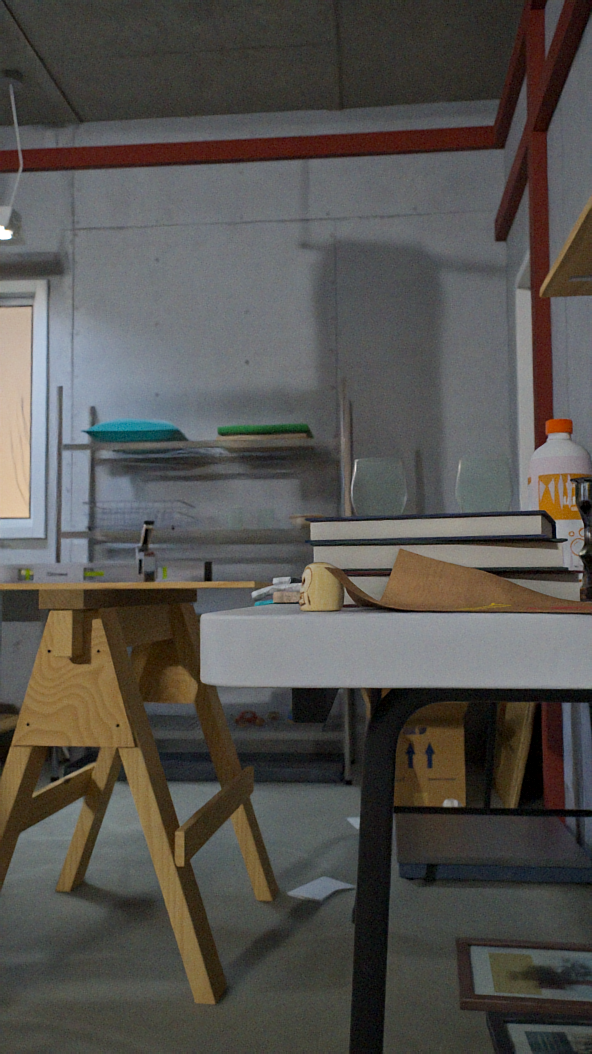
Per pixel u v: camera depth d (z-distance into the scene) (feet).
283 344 13.679
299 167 13.854
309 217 13.783
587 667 1.799
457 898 7.413
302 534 11.995
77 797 7.480
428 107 13.740
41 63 12.604
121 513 12.428
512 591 2.447
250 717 12.288
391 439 13.426
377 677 1.835
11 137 14.309
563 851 7.936
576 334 8.863
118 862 8.453
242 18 11.696
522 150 10.923
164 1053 4.992
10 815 5.863
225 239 13.879
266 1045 5.066
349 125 13.830
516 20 11.798
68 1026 5.311
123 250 14.012
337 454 13.413
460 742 10.371
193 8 11.496
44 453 13.835
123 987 5.813
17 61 12.624
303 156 13.755
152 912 7.141
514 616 1.821
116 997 5.674
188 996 5.675
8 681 13.686
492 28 11.956
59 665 5.828
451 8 11.540
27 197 14.214
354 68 12.818
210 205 13.937
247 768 7.654
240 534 12.070
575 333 8.907
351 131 13.821
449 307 13.491
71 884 7.641
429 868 7.827
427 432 13.386
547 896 7.459
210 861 8.454
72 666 5.813
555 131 9.795
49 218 14.157
